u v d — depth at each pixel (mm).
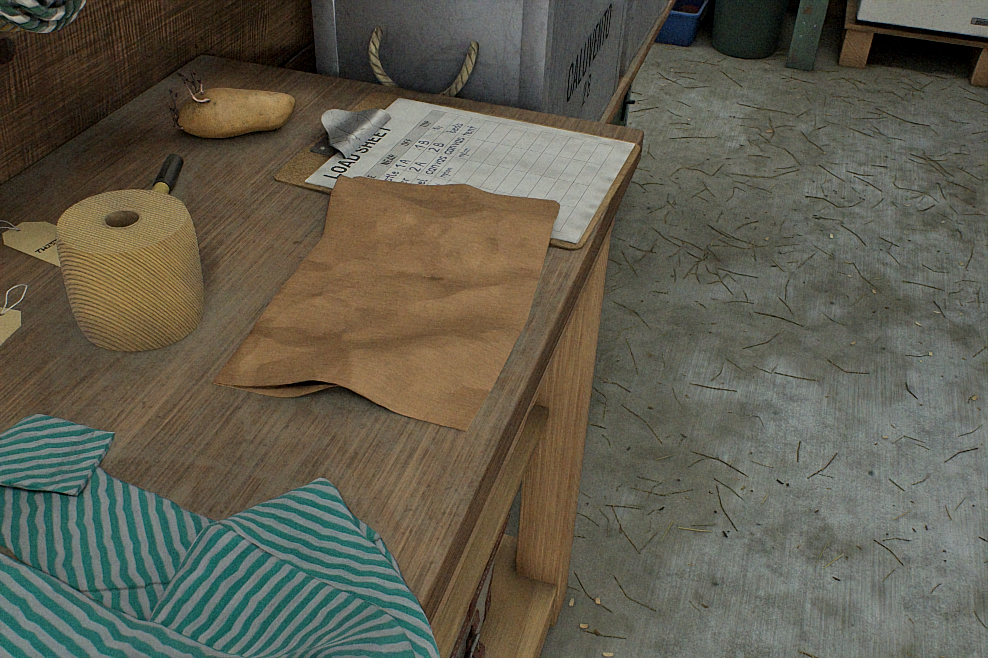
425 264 841
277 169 981
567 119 1098
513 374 739
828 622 1532
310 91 1133
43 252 846
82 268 697
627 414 1901
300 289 808
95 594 561
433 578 586
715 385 1981
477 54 1153
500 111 1109
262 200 931
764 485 1763
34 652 516
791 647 1493
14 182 941
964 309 2228
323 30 1194
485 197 931
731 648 1487
